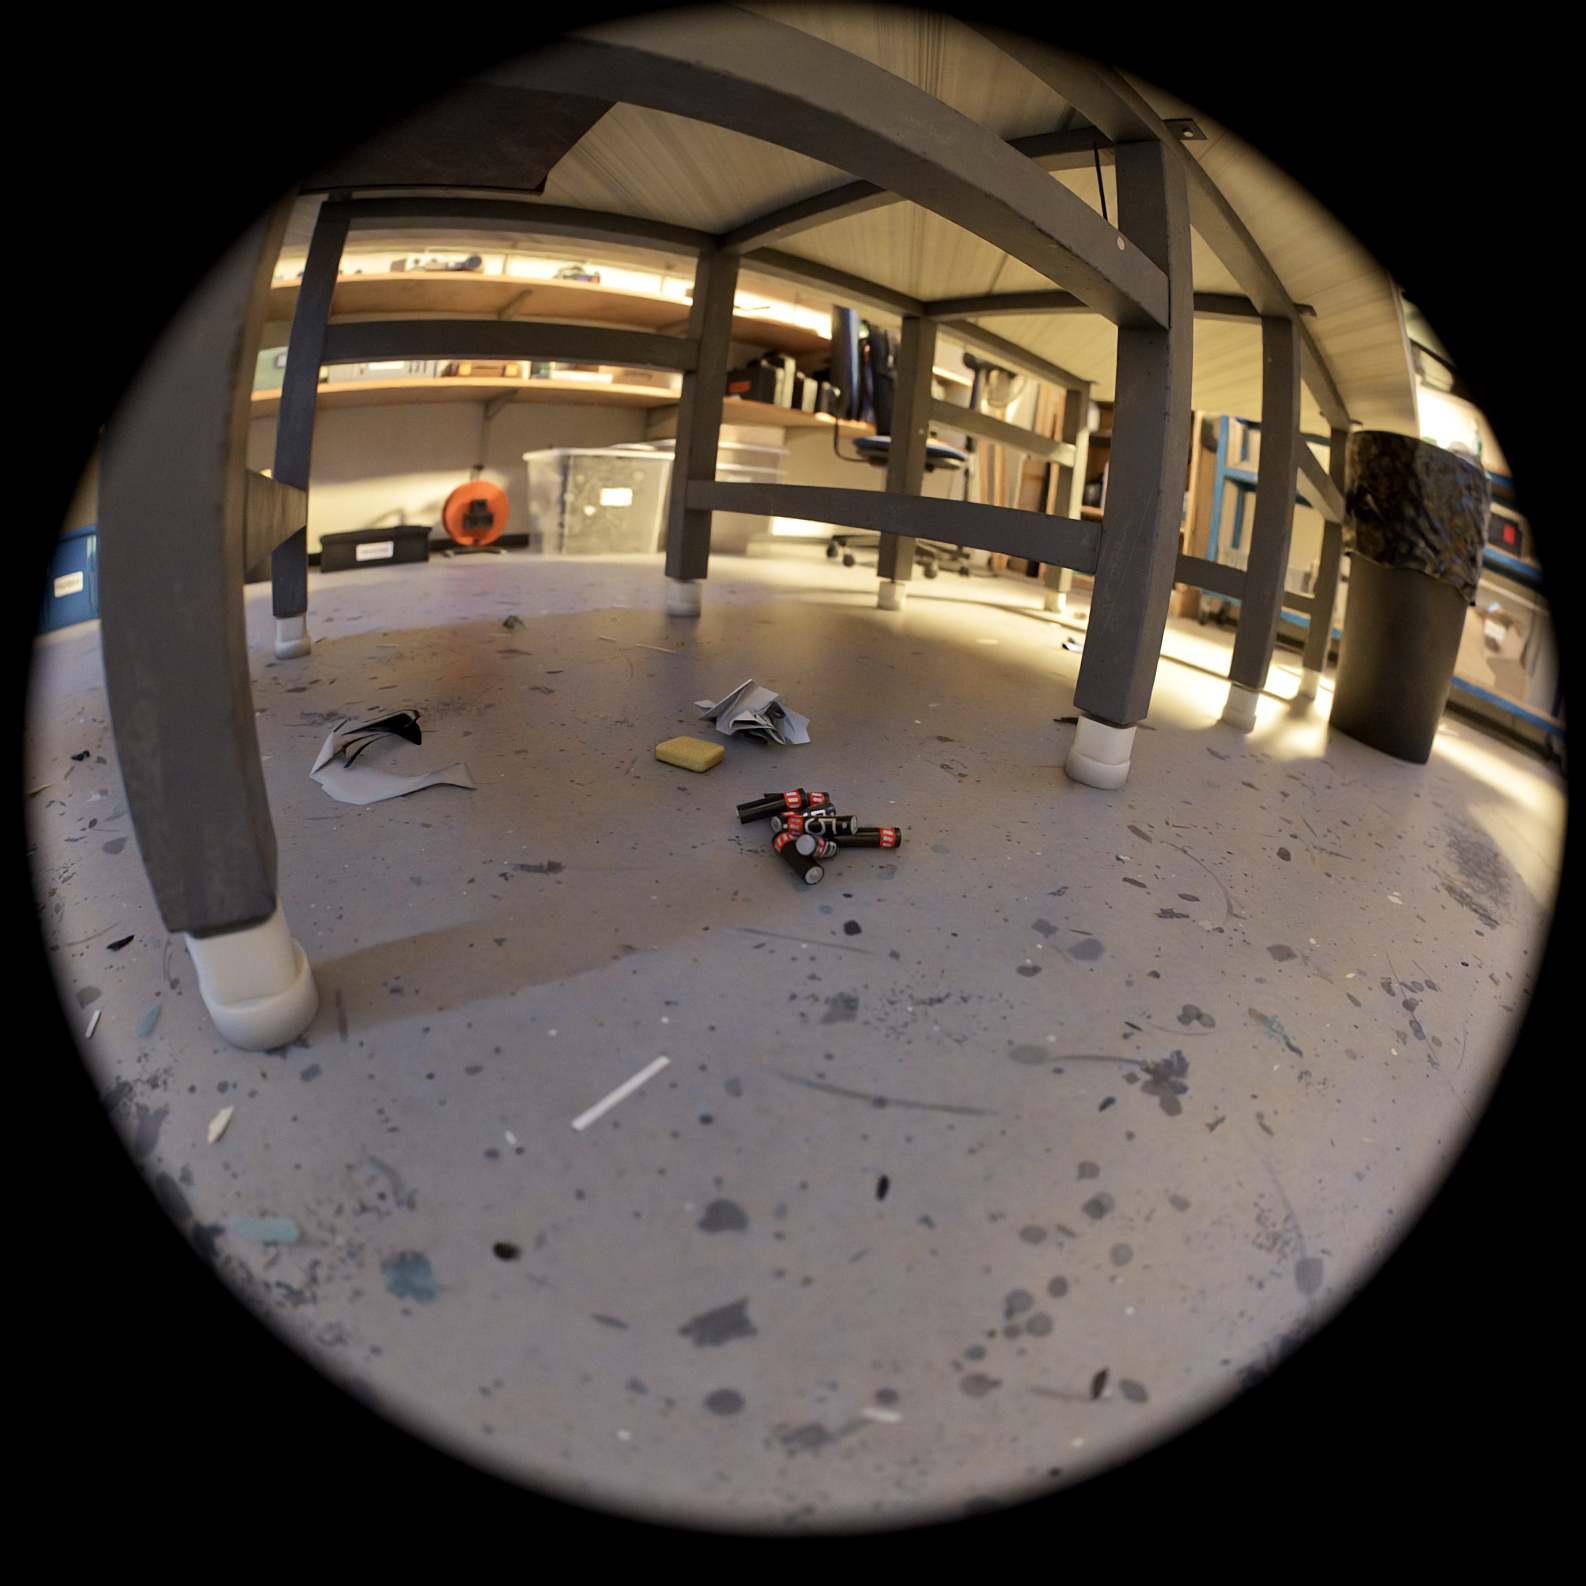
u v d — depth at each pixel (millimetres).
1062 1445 114
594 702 729
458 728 621
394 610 1178
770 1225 206
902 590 1537
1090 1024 319
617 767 572
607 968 334
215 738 185
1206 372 1233
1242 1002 330
